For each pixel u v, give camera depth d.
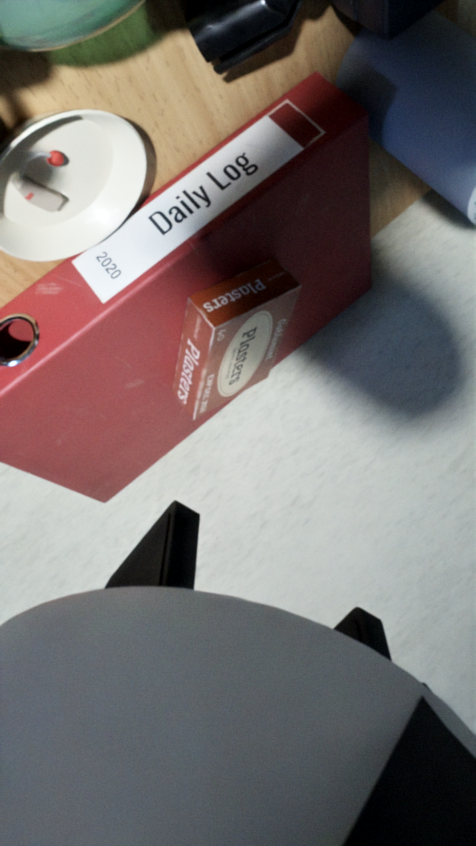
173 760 0.051
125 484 0.609
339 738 0.057
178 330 0.466
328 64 0.448
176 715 0.054
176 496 0.640
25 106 0.331
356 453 0.615
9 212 0.363
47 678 0.057
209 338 0.440
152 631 0.062
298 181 0.426
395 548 0.577
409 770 0.052
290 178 0.417
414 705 0.067
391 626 0.556
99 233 0.397
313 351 0.662
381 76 0.432
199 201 0.416
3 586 0.648
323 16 0.414
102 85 0.350
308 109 0.429
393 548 0.578
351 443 0.620
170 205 0.419
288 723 0.056
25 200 0.364
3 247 0.356
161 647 0.060
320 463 0.620
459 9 0.530
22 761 0.051
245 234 0.431
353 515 0.596
